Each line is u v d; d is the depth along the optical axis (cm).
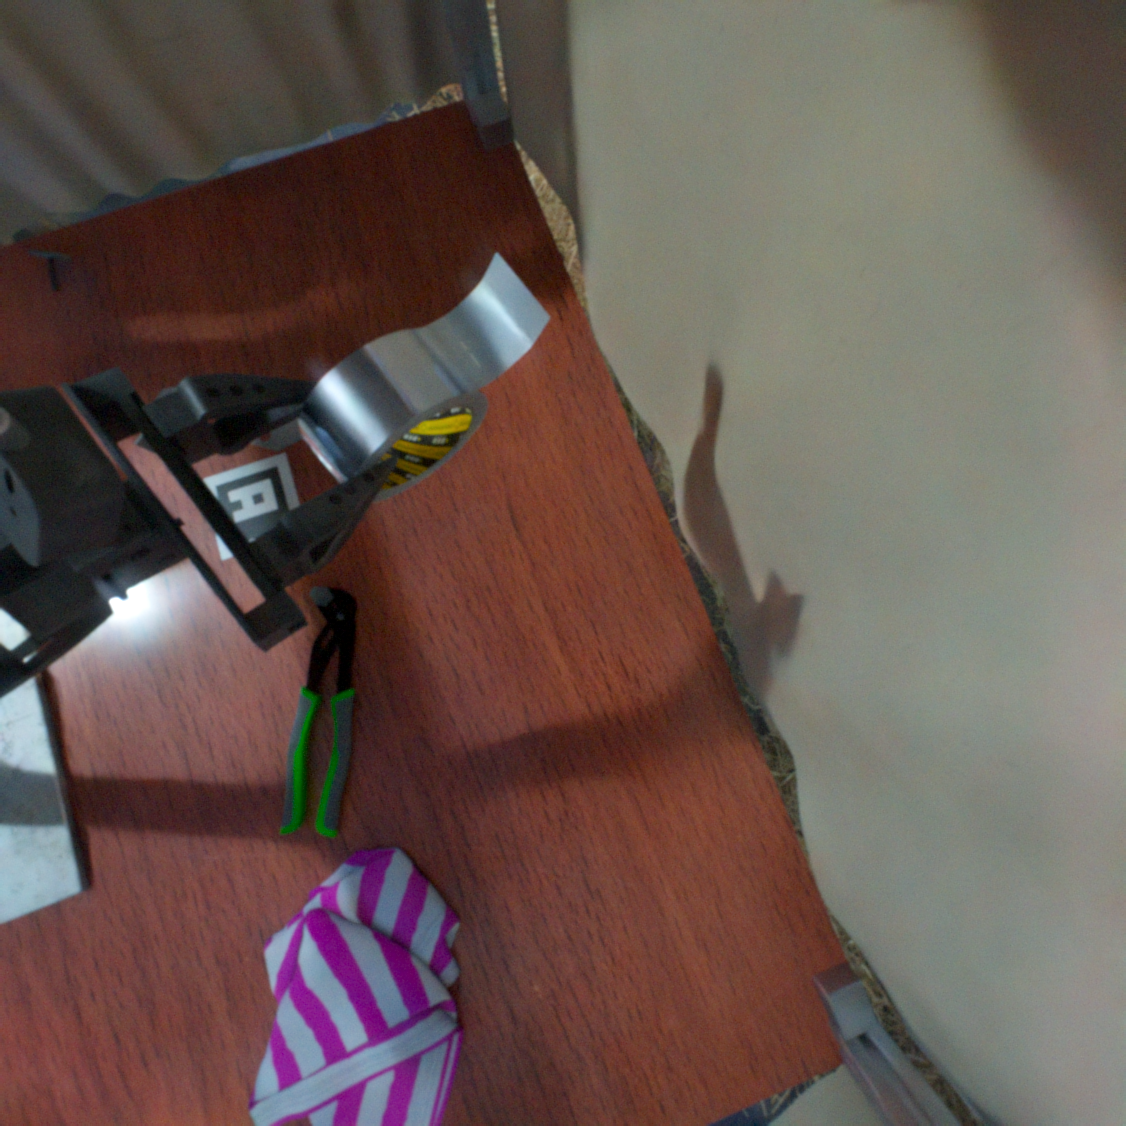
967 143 16.7
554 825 60.8
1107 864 22.7
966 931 34.8
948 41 16.7
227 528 28.8
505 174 73.0
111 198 153.2
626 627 64.1
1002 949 31.7
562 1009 58.0
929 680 28.9
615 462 67.1
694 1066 57.3
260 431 33.5
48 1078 56.8
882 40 19.3
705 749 62.1
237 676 63.0
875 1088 48.7
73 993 58.0
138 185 71.0
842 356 25.8
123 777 61.3
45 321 69.5
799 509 36.9
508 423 67.8
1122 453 16.5
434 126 74.1
